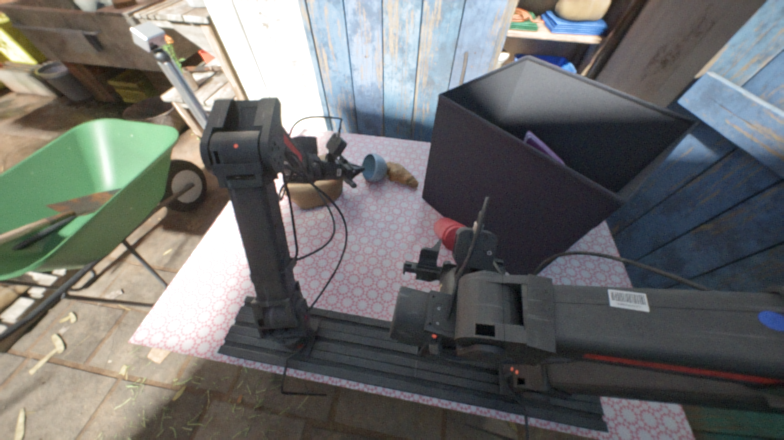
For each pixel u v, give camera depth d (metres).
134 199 1.124
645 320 0.176
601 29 1.505
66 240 0.890
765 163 0.612
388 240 0.695
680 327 0.167
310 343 0.497
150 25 0.452
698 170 0.758
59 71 2.412
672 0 1.186
